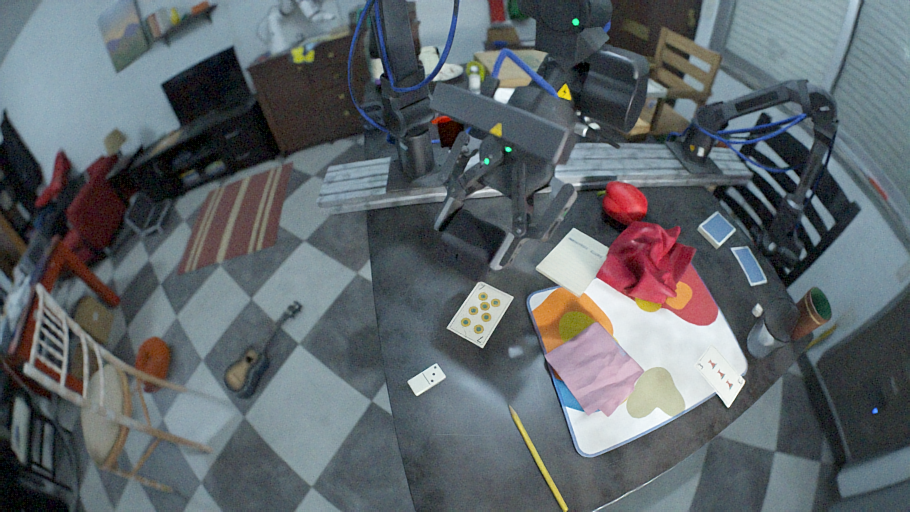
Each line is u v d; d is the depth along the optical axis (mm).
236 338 1178
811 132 745
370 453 915
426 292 482
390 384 390
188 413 907
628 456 311
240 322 1234
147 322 1182
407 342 430
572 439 335
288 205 1747
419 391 377
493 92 229
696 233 544
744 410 317
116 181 1566
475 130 782
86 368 384
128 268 1447
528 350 418
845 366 579
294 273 1418
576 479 301
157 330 1158
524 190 277
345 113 1974
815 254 515
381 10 332
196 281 1383
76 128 1092
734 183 642
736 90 1085
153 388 941
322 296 1335
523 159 285
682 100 1479
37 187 919
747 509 601
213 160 1995
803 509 471
